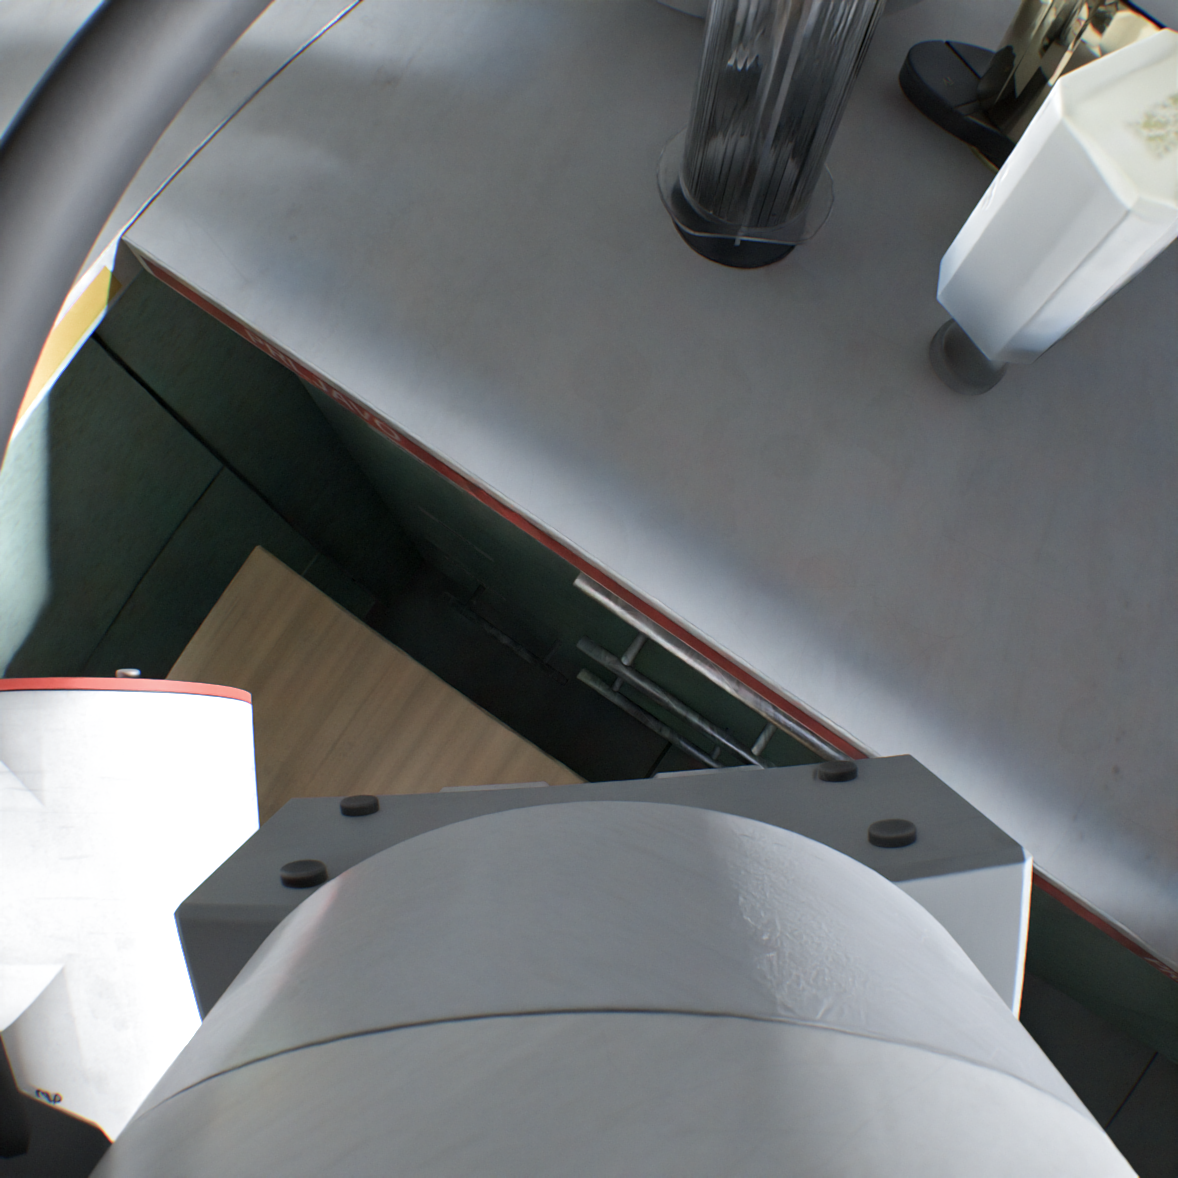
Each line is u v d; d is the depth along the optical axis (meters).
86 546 0.508
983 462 0.324
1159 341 0.338
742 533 0.316
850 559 0.316
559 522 0.315
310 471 0.761
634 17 0.356
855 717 0.306
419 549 1.157
